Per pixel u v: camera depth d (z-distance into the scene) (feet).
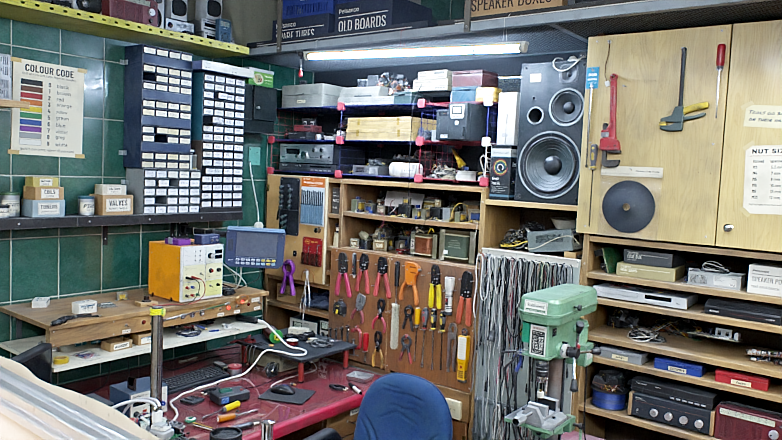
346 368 11.100
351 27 10.753
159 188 10.506
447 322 10.073
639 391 8.501
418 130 10.523
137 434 2.013
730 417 7.821
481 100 9.778
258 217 12.548
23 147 9.128
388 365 10.816
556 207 8.987
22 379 2.379
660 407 8.282
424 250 10.519
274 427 8.500
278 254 10.513
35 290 9.417
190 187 11.014
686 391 8.142
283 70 12.783
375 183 10.941
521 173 9.370
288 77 12.900
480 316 9.519
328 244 11.741
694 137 7.822
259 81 11.702
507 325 9.193
